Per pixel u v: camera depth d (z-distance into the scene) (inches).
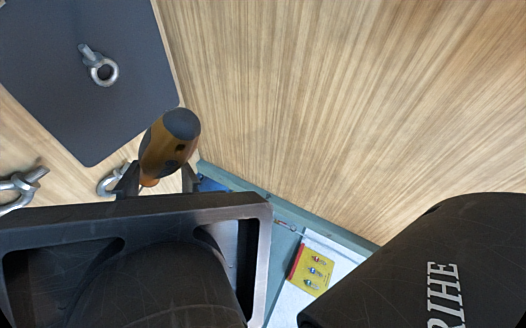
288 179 17.27
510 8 5.97
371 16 7.67
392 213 14.03
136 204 3.27
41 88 8.79
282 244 79.07
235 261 4.35
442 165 10.13
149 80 13.24
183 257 2.86
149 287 2.25
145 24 11.64
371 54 8.48
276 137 14.60
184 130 4.68
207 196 3.91
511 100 7.34
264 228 3.92
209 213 3.38
